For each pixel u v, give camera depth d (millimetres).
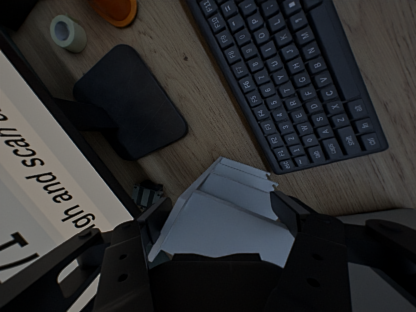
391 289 115
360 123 161
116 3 189
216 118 221
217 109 217
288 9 149
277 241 84
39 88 146
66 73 272
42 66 283
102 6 191
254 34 161
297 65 160
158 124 235
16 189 95
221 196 141
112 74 232
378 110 168
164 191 289
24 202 94
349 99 162
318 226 56
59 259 53
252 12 158
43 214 98
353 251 53
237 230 90
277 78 167
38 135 122
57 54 265
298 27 152
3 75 125
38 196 101
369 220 56
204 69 206
